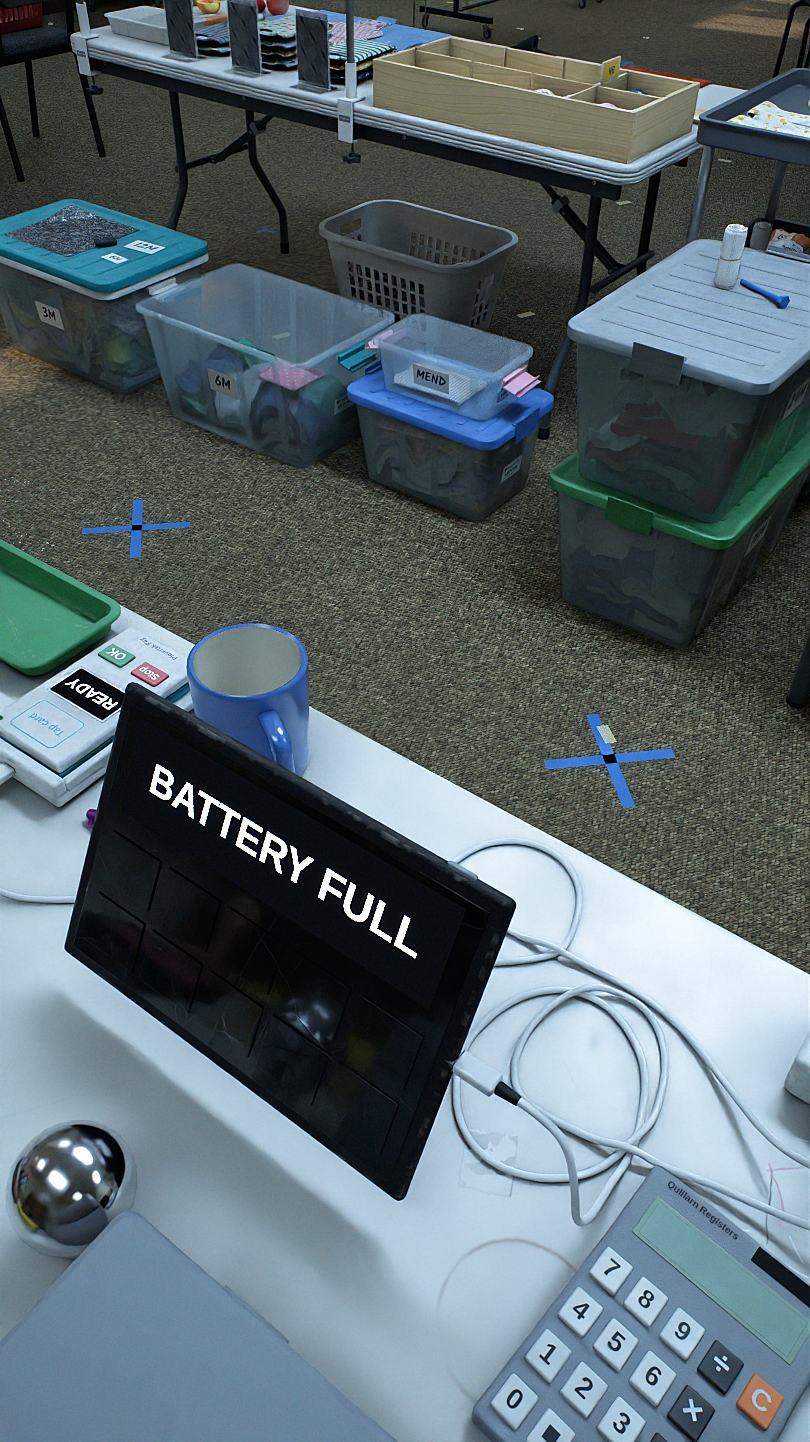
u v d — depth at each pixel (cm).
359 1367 51.7
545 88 259.5
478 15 646.5
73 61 592.3
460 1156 59.1
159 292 304.5
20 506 272.9
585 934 69.9
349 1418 41.9
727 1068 63.3
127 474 285.1
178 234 316.9
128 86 559.1
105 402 313.7
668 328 206.0
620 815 200.7
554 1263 55.2
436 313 336.0
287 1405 42.2
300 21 275.0
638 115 236.9
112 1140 52.7
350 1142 55.5
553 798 203.5
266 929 56.6
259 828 56.0
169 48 303.6
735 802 203.6
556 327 357.3
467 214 433.5
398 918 52.2
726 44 649.7
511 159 256.1
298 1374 42.9
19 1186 50.7
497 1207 57.2
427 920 51.4
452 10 655.2
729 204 446.7
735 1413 49.6
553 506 277.8
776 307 213.8
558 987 66.5
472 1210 57.1
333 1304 53.7
